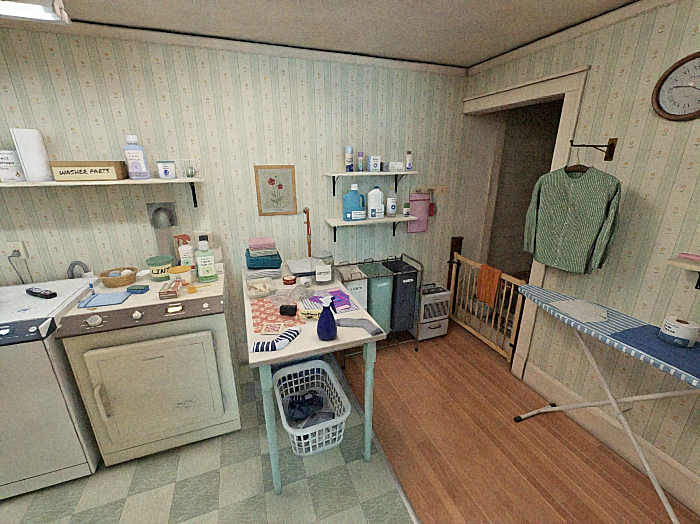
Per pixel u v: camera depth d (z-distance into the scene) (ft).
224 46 6.463
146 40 6.008
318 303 5.887
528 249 6.525
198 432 6.111
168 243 6.863
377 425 6.628
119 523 4.855
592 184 5.195
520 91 7.072
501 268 11.450
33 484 5.218
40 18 3.791
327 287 6.632
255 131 7.172
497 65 7.634
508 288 9.854
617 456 5.913
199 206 7.219
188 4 5.056
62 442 5.183
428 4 5.092
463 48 7.106
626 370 5.725
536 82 6.642
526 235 6.489
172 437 5.945
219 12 5.333
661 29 4.756
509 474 5.584
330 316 4.600
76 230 6.528
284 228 8.078
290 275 6.964
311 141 7.676
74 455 5.316
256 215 7.732
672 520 4.616
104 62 5.912
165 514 4.976
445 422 6.697
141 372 5.231
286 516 4.940
